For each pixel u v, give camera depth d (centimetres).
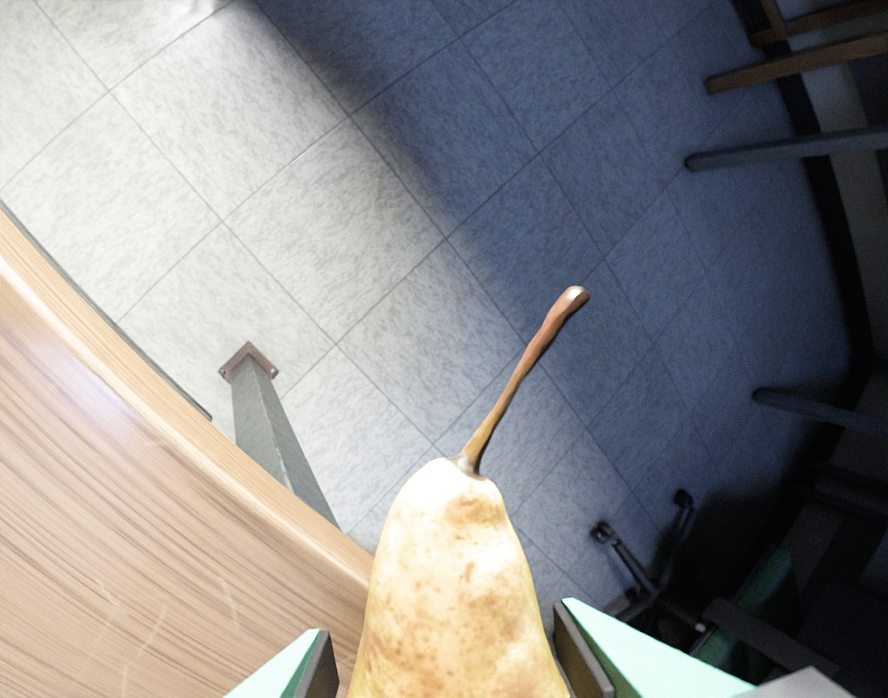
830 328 180.7
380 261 92.8
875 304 172.1
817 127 142.5
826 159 148.3
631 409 128.6
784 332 161.4
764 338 155.1
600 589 136.1
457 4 90.9
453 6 90.6
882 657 64.8
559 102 104.9
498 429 110.3
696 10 121.3
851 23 108.2
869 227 152.2
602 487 128.4
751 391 155.8
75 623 10.6
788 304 160.3
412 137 91.7
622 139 114.3
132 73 68.3
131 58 67.7
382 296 94.1
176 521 11.6
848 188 149.1
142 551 11.3
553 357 114.0
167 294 77.1
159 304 76.7
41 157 64.2
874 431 116.9
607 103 110.9
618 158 114.5
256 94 78.0
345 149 86.6
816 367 178.6
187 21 70.4
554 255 110.0
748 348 151.0
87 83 65.3
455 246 99.1
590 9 105.0
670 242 126.5
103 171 69.2
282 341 87.0
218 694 12.6
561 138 106.4
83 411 10.3
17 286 9.3
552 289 111.1
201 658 12.3
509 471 113.5
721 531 162.2
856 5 99.7
